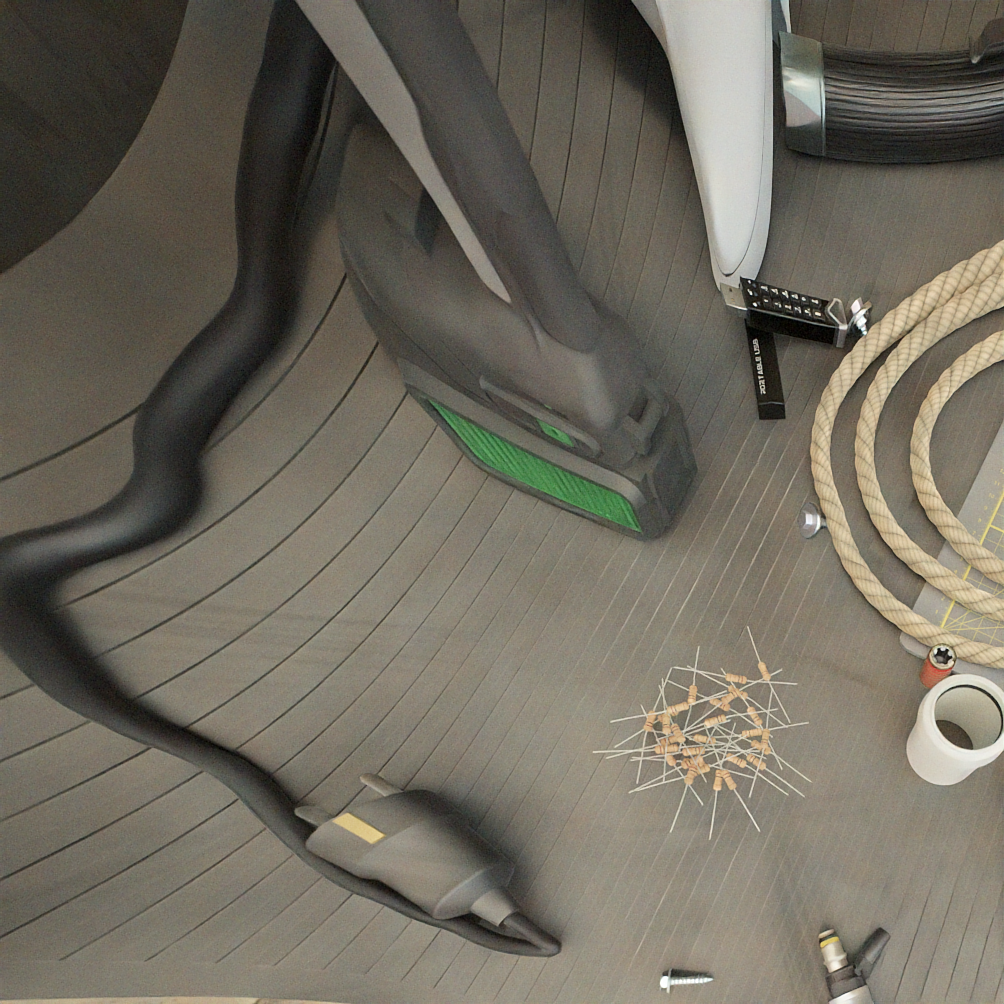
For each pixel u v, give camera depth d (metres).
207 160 0.324
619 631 0.295
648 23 0.337
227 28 0.336
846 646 0.306
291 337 0.312
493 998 0.248
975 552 0.311
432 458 0.308
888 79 0.362
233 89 0.332
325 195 0.329
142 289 0.308
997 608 0.304
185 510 0.285
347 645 0.280
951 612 0.313
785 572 0.313
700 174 0.326
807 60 0.357
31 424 0.291
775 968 0.261
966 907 0.277
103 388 0.297
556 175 0.349
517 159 0.213
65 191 0.394
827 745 0.291
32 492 0.285
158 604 0.278
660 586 0.304
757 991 0.258
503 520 0.304
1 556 0.272
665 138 0.363
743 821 0.276
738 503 0.322
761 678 0.296
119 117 0.406
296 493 0.296
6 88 0.389
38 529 0.275
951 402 0.353
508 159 0.211
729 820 0.276
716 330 0.346
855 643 0.307
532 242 0.218
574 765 0.276
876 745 0.294
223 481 0.294
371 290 0.252
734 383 0.341
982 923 0.276
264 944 0.250
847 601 0.313
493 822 0.266
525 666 0.286
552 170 0.350
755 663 0.299
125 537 0.279
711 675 0.294
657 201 0.356
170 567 0.283
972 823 0.288
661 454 0.274
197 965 0.248
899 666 0.306
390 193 0.242
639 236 0.351
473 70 0.206
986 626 0.313
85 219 0.311
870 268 0.367
